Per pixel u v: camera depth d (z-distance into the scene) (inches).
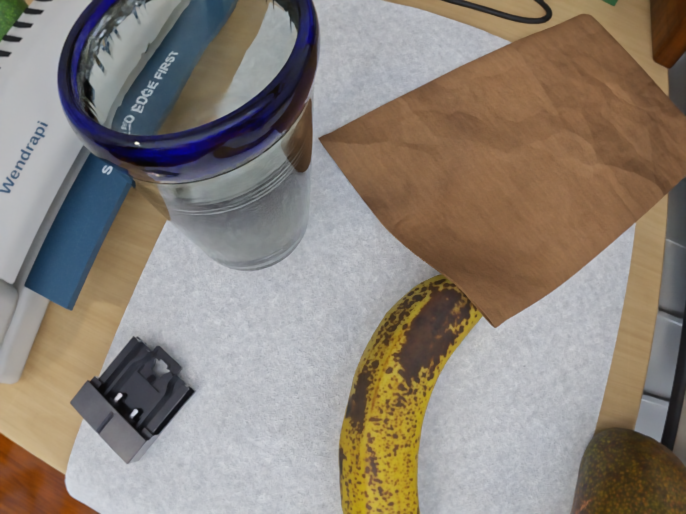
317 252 10.81
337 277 10.65
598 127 12.02
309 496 9.13
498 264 10.32
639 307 10.73
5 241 8.29
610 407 9.99
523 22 13.26
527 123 11.93
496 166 11.53
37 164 8.76
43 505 39.34
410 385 8.65
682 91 16.34
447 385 10.00
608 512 7.24
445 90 12.11
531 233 10.95
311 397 9.81
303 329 10.24
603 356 10.22
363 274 10.69
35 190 8.70
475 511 9.08
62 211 9.63
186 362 9.99
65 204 9.69
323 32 12.62
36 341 10.13
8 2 9.98
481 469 9.41
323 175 11.37
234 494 9.07
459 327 9.28
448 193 11.25
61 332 10.23
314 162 11.49
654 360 15.00
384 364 8.77
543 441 9.64
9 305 8.56
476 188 11.33
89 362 10.05
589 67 12.73
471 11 13.41
